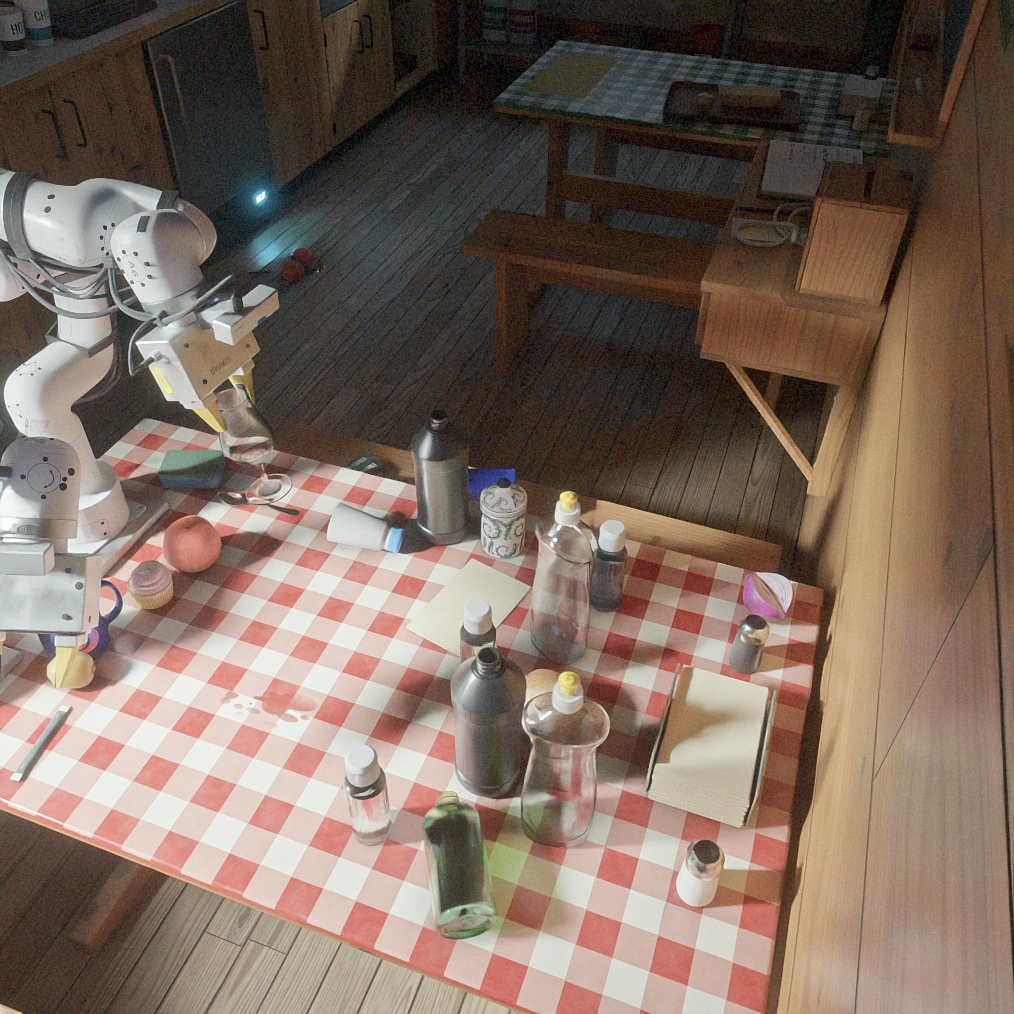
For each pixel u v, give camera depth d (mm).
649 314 3407
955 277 989
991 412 675
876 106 2830
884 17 4408
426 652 1279
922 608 741
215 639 1292
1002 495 511
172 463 1527
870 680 891
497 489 1362
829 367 1741
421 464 1333
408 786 1125
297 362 3142
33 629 955
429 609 1335
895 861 627
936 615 687
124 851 1063
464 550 1429
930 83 1633
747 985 959
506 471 1819
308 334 3275
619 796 1119
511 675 1011
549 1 5216
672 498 2645
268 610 1333
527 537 1452
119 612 1295
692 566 1410
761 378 3104
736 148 3699
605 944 988
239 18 3396
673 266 2738
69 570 960
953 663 605
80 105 2812
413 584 1375
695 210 3281
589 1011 939
